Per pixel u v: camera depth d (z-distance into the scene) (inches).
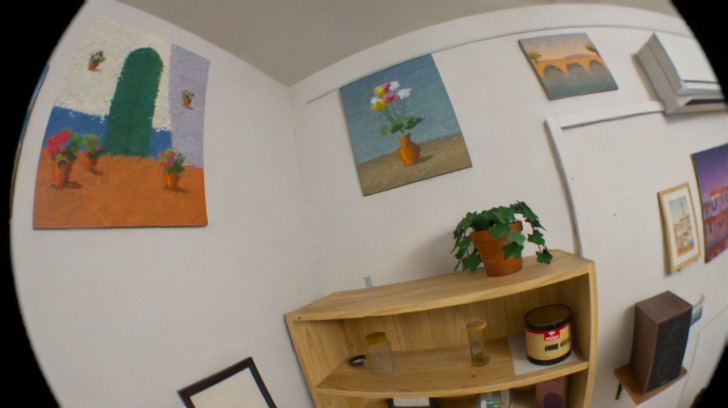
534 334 19.71
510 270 22.06
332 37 31.23
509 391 24.04
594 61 22.39
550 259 20.13
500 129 29.18
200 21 19.33
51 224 6.56
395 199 34.26
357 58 36.24
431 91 31.52
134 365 10.96
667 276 19.30
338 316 24.40
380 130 34.16
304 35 29.27
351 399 31.69
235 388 18.56
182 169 19.53
